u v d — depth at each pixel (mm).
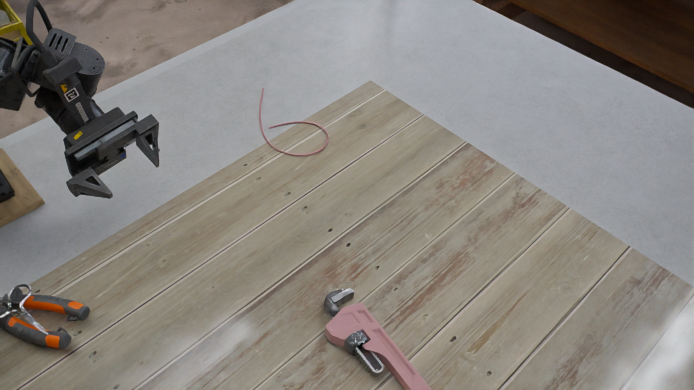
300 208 932
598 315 807
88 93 768
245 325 794
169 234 896
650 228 909
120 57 2449
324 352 769
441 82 1147
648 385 741
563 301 821
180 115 1079
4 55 750
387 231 902
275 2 2739
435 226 909
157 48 2493
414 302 819
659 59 2005
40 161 999
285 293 828
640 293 830
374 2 1341
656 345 777
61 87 699
